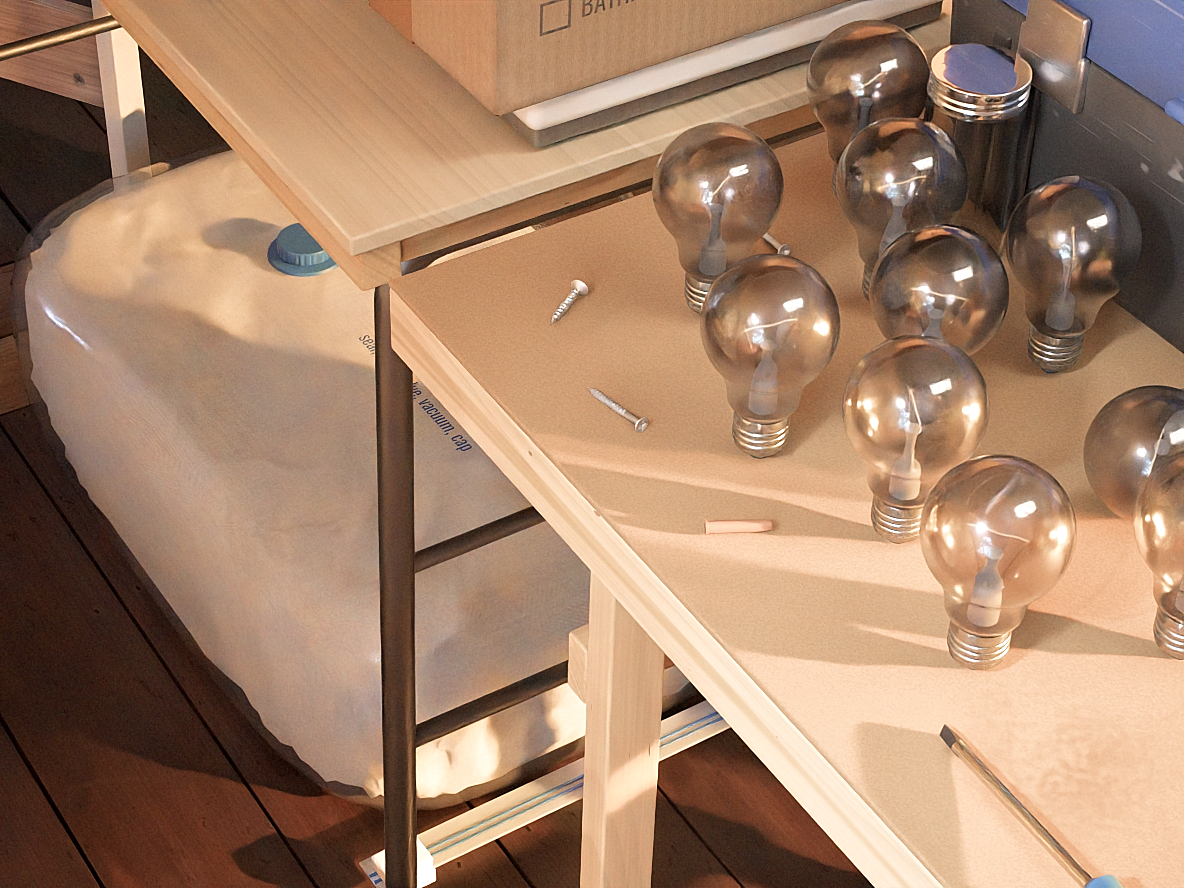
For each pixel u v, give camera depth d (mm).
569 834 1941
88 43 2393
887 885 1005
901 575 1096
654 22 1308
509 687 1636
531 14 1257
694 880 1910
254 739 2009
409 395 1422
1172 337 1221
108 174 2614
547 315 1233
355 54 1414
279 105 1372
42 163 2627
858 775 1005
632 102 1353
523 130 1339
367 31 1433
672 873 1914
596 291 1249
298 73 1397
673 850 1932
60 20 2392
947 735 1018
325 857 1917
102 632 2097
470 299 1241
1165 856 977
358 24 1439
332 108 1371
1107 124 1200
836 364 1209
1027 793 1000
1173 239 1191
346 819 1947
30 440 2284
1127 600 1087
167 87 2746
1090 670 1054
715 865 1922
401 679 1556
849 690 1041
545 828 1945
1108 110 1195
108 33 2360
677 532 1113
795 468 1149
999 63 1215
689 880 1909
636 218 1298
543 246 1277
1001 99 1195
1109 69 1183
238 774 1987
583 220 1295
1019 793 1000
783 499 1132
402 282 1250
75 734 2008
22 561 2160
